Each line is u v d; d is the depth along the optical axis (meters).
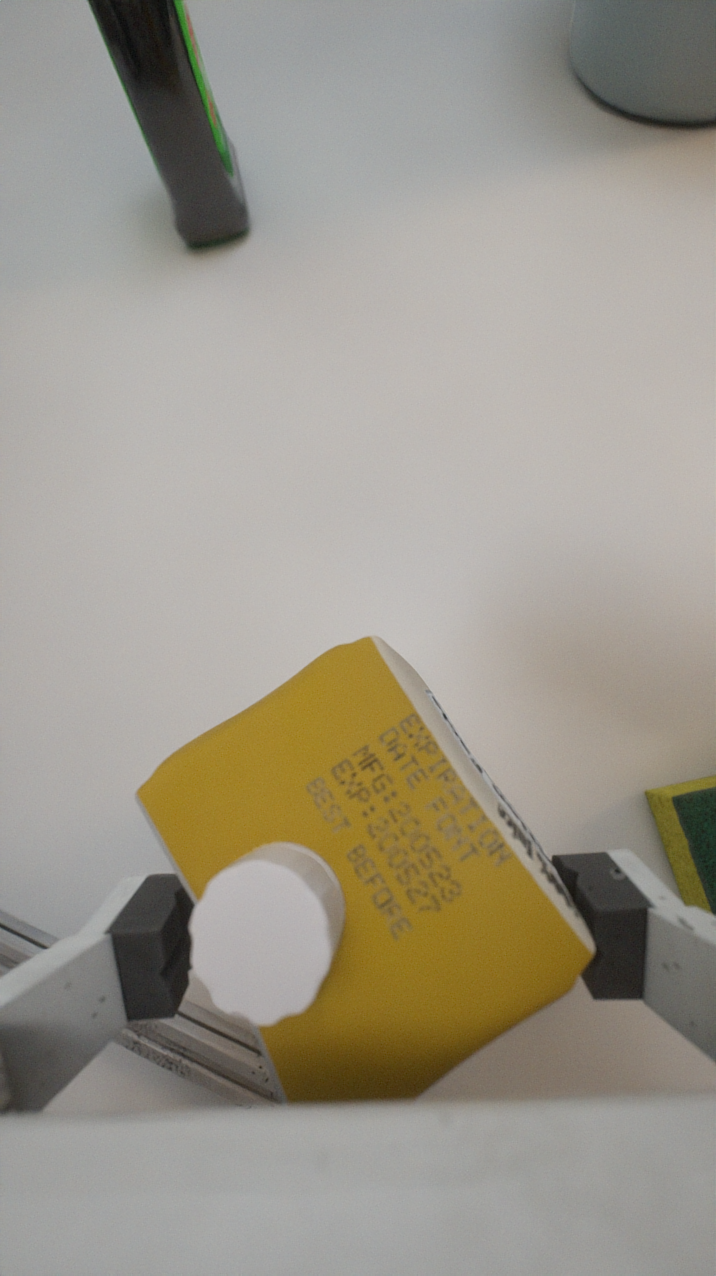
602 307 0.320
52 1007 0.064
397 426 0.312
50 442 0.337
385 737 0.074
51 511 0.322
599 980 0.072
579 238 0.338
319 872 0.065
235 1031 0.227
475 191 0.359
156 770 0.077
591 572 0.274
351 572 0.289
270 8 0.445
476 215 0.353
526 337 0.320
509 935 0.065
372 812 0.072
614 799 0.242
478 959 0.065
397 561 0.287
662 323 0.312
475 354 0.321
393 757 0.074
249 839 0.072
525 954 0.064
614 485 0.286
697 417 0.292
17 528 0.321
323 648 0.278
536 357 0.315
